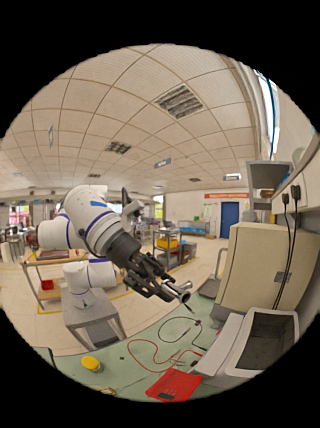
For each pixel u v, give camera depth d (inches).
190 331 12.53
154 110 42.46
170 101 35.34
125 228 8.81
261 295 9.33
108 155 95.76
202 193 254.07
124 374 3.46
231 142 63.70
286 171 17.41
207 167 125.84
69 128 39.31
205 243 192.82
